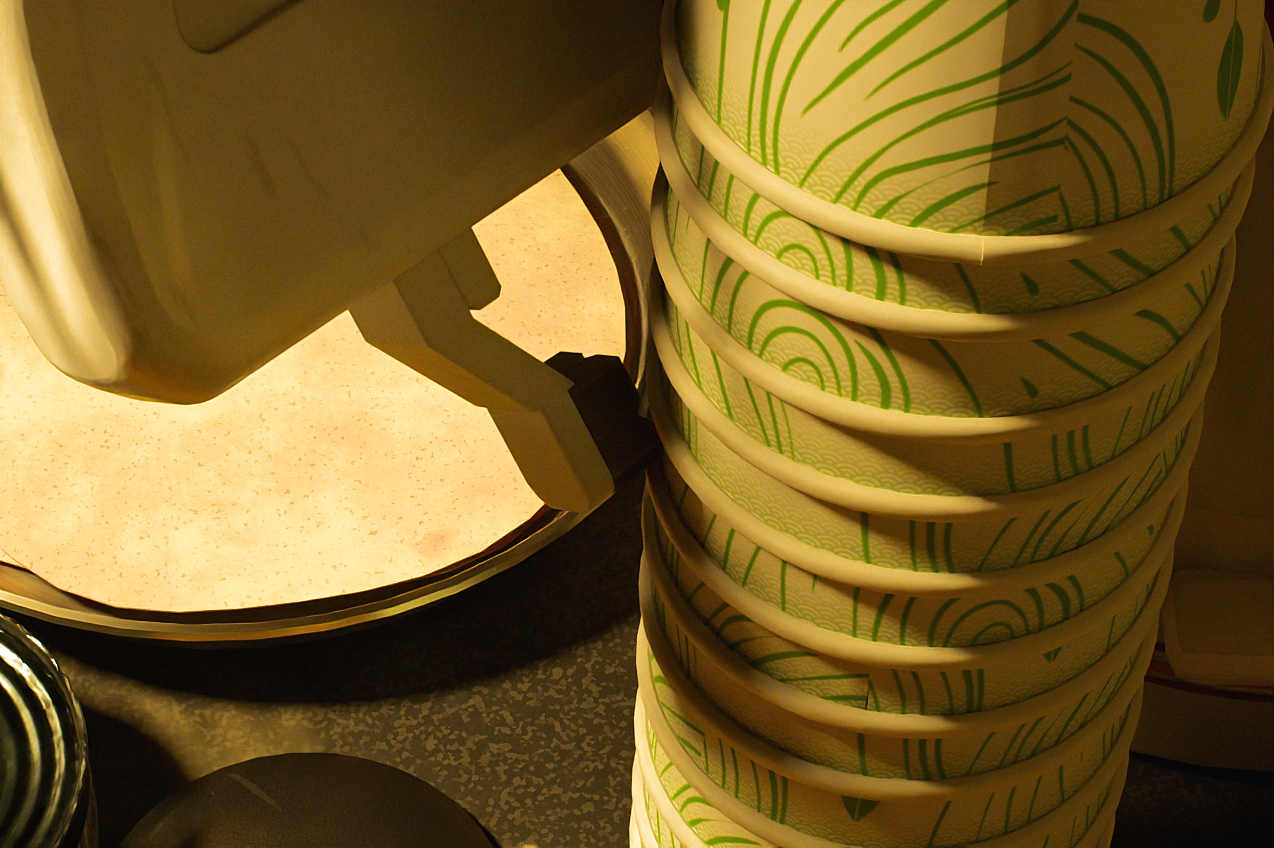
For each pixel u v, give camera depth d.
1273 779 0.626
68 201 0.412
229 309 0.426
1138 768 0.627
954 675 0.462
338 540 0.649
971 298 0.406
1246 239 0.575
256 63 0.427
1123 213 0.399
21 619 0.647
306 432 0.666
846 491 0.433
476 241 0.452
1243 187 0.425
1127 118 0.390
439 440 0.666
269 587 0.642
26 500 0.655
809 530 0.445
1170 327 0.427
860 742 0.474
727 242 0.416
